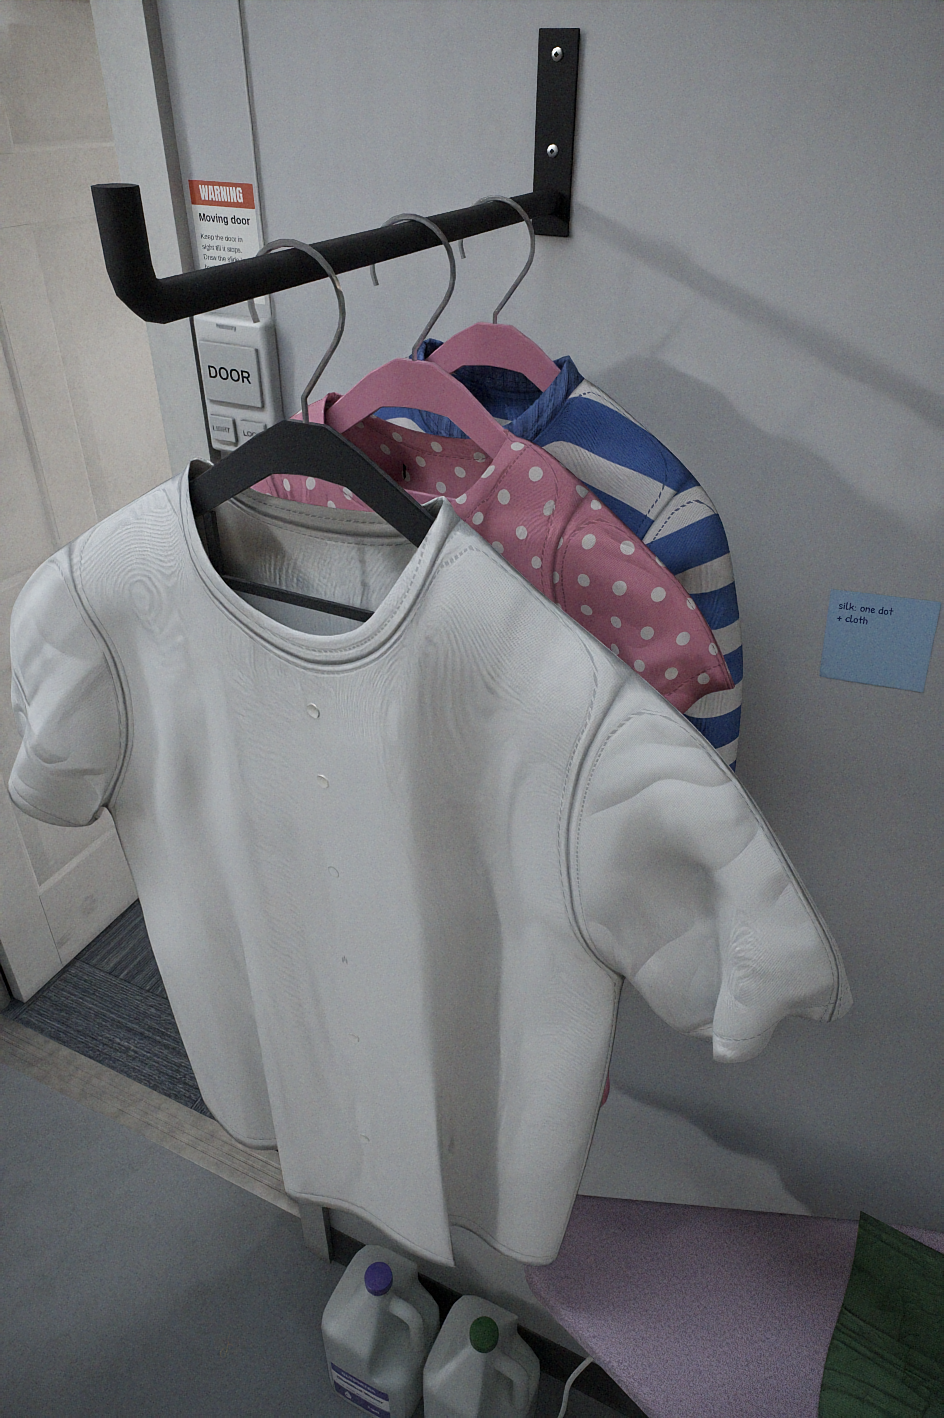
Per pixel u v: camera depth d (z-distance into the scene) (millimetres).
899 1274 855
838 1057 951
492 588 454
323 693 524
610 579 546
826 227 602
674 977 538
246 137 738
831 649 740
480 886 581
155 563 534
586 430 620
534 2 609
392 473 620
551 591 563
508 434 536
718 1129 1087
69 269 1798
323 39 677
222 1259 1722
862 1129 987
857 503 677
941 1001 863
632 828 478
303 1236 1758
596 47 607
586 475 635
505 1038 639
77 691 625
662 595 541
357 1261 1504
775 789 826
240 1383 1560
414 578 459
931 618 694
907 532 673
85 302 1850
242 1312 1649
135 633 577
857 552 695
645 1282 848
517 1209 726
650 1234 883
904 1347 806
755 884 464
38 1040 2101
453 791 531
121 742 658
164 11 717
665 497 618
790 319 637
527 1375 1383
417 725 500
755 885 464
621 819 477
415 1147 703
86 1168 1861
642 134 620
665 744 455
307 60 689
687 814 461
